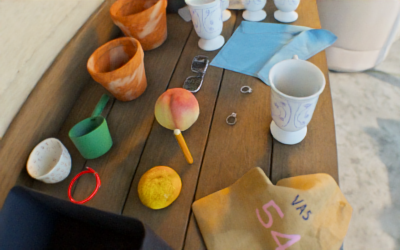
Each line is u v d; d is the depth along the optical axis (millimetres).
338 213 360
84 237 355
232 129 484
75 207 290
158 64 620
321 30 619
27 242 307
